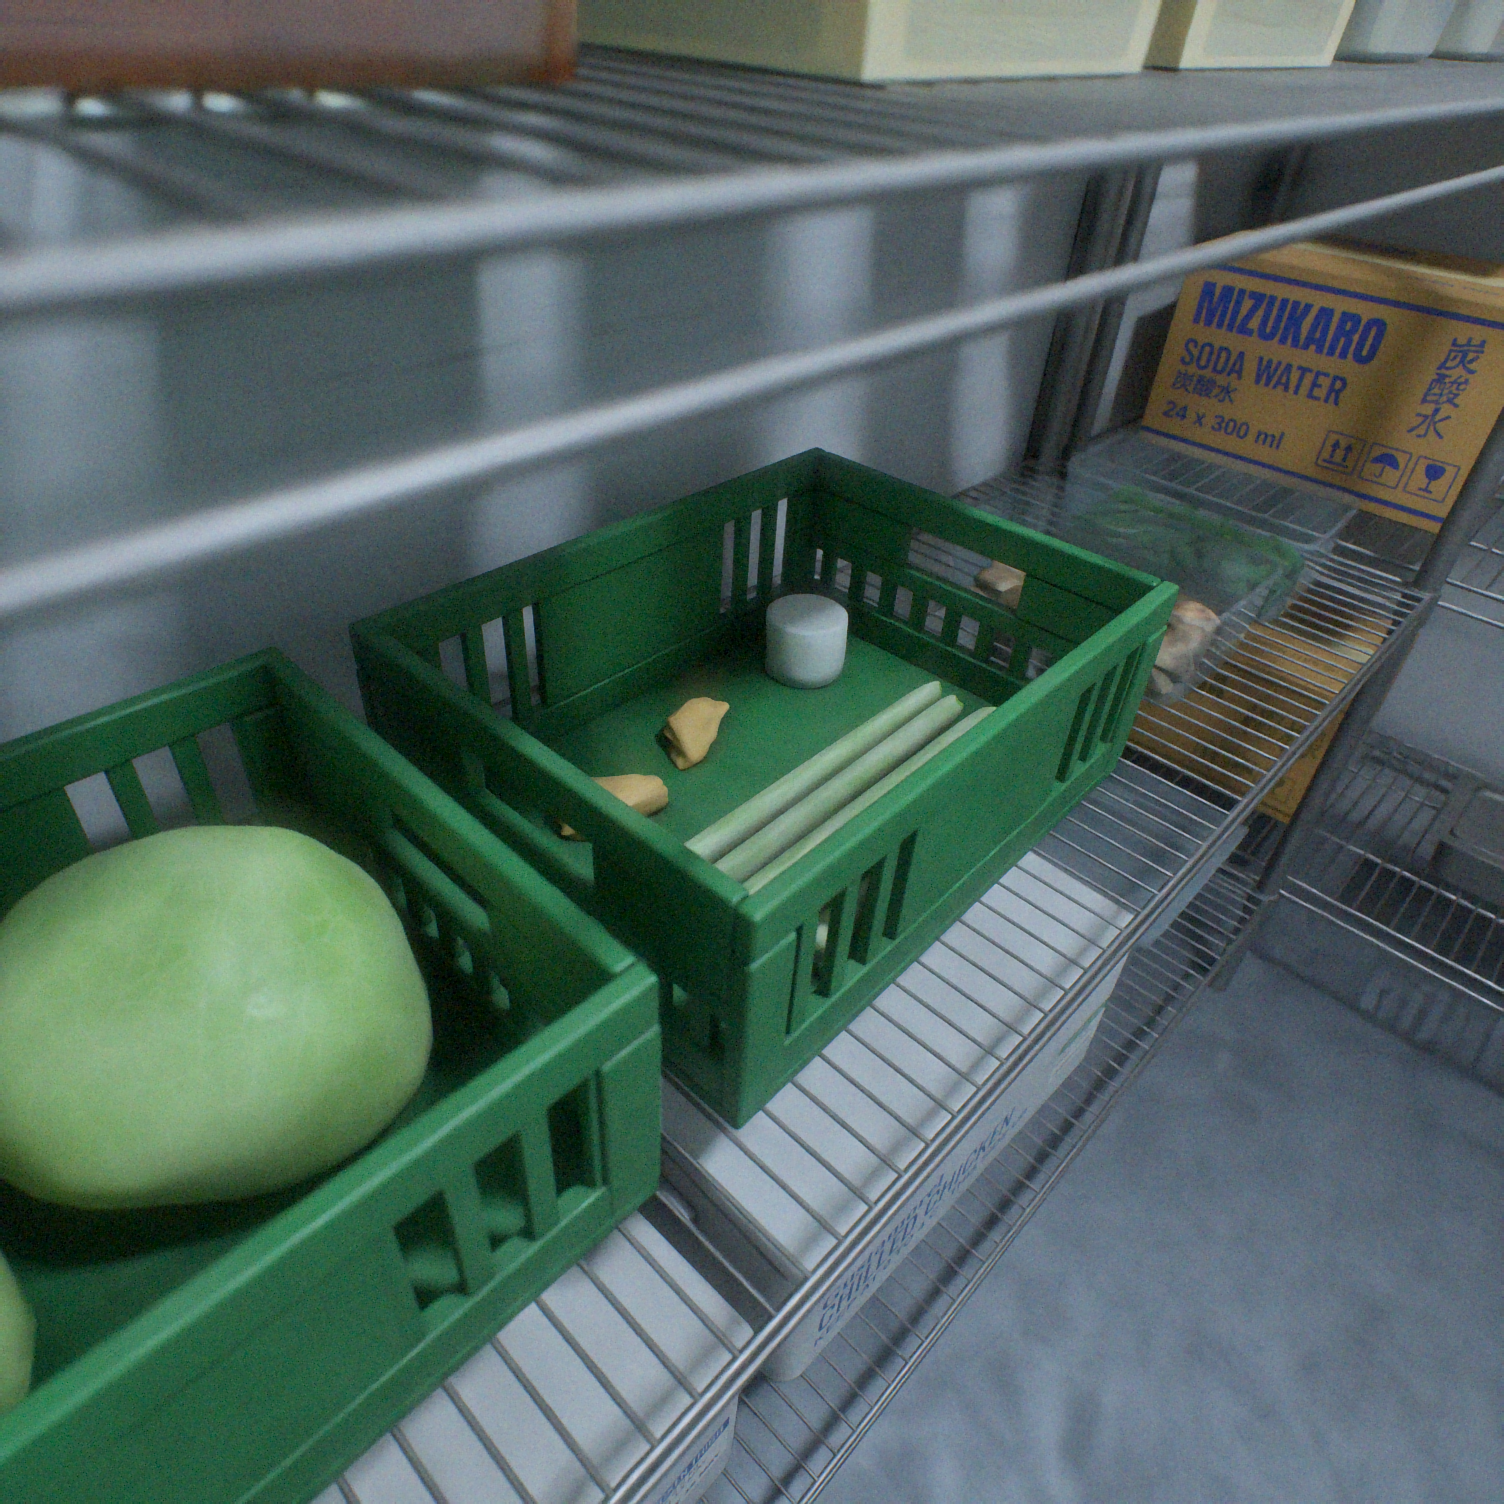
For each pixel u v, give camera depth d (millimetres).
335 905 412
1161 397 1220
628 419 132
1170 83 327
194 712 494
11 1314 335
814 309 821
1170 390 1209
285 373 541
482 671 617
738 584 773
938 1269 1026
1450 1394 961
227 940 372
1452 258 1149
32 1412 247
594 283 656
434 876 481
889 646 805
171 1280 402
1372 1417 941
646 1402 584
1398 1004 1336
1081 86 285
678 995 528
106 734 468
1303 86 356
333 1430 344
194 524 99
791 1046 480
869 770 659
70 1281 400
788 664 749
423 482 114
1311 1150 1158
